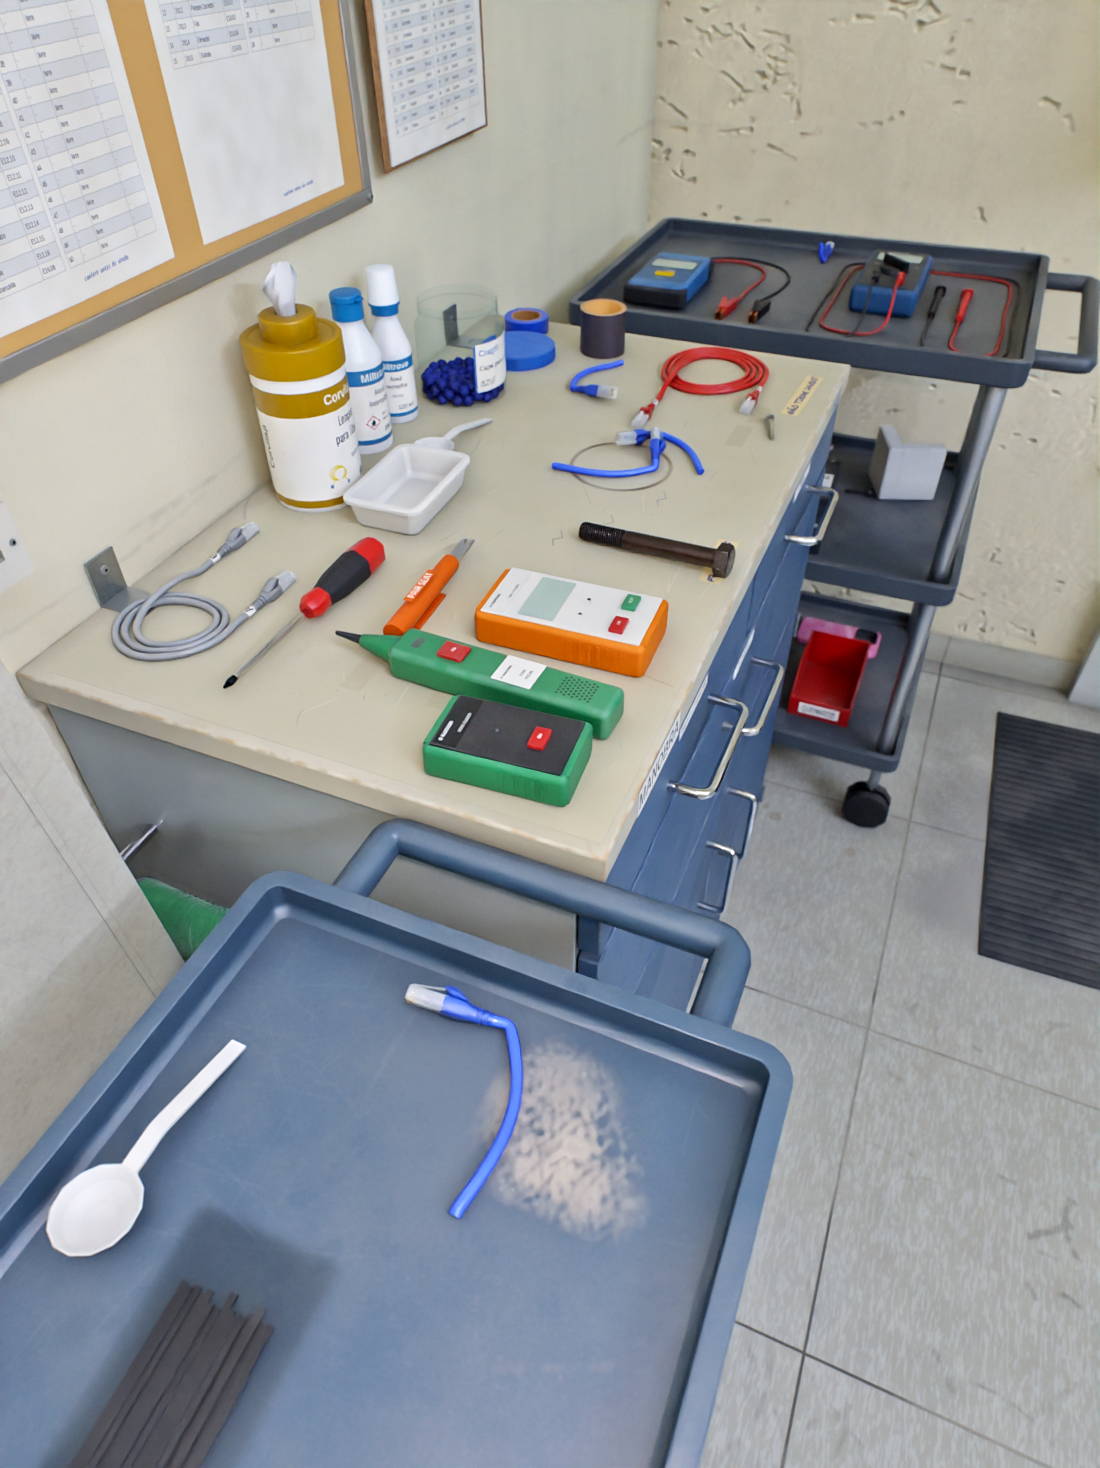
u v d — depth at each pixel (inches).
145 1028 19.98
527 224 51.41
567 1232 17.77
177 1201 18.26
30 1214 17.95
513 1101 19.32
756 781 57.71
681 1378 16.04
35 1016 23.87
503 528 33.94
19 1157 24.19
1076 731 74.56
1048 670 77.88
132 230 27.67
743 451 38.07
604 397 41.95
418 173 40.86
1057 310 62.17
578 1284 17.13
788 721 66.72
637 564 32.15
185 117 28.40
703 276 55.26
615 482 36.33
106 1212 18.08
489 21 42.97
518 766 23.63
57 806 23.39
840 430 72.49
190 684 27.71
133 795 30.64
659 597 30.72
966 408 68.02
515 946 27.29
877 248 59.29
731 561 31.29
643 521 34.20
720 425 39.80
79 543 29.31
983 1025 56.39
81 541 29.36
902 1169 50.34
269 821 28.30
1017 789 70.06
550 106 50.40
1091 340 47.31
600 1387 16.01
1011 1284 46.37
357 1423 15.69
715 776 29.12
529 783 23.66
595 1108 19.50
